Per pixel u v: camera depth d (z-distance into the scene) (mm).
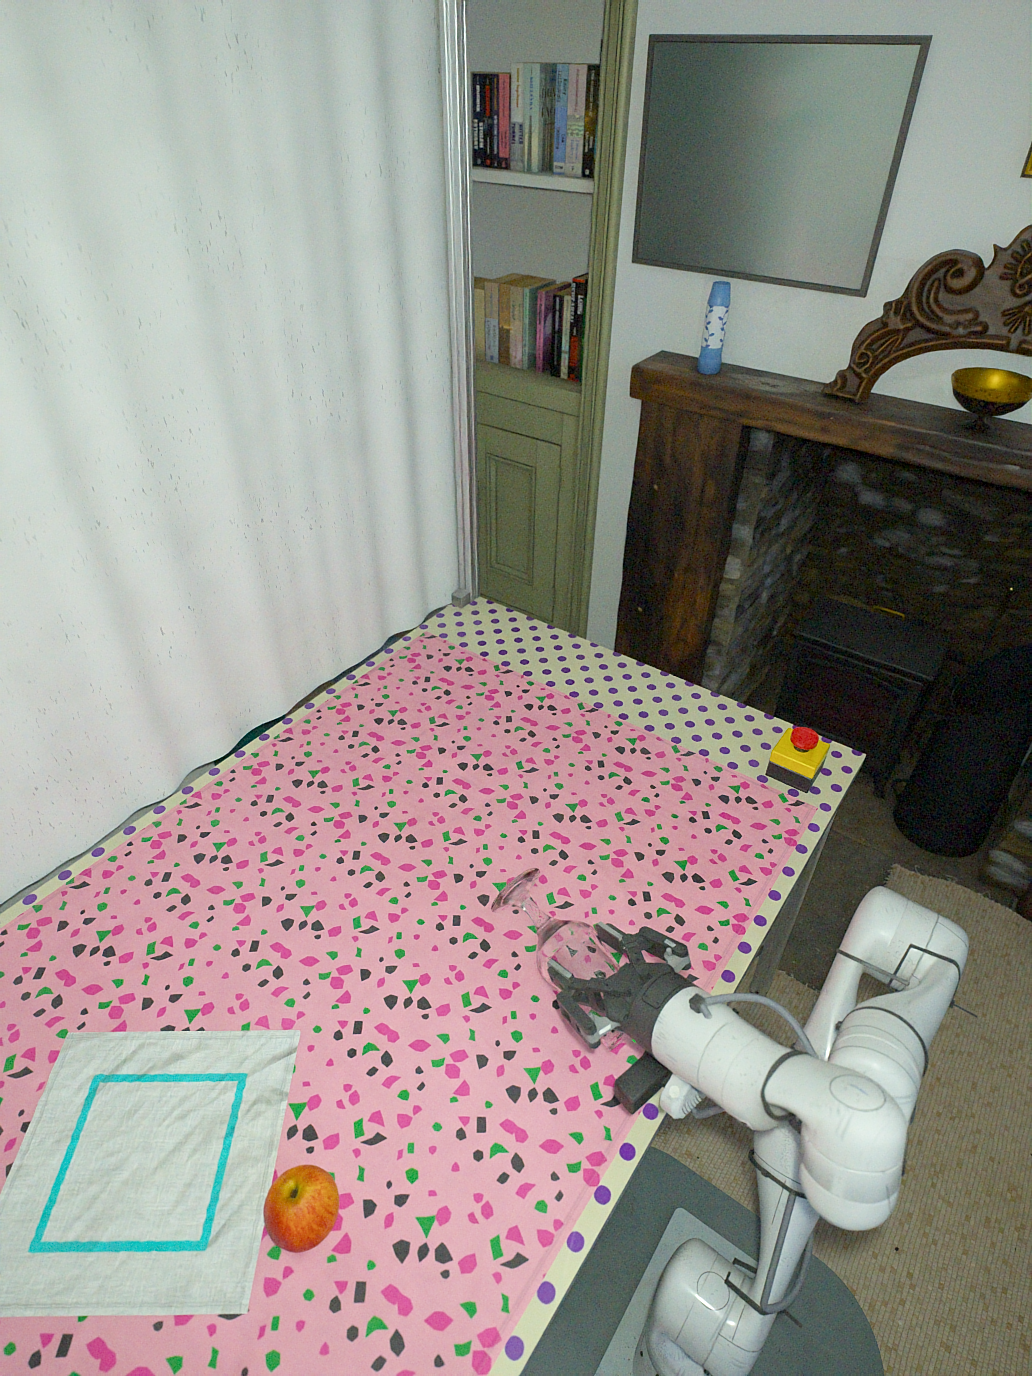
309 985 979
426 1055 912
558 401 2050
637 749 1309
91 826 1133
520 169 1870
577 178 1773
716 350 1662
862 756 1301
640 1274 1093
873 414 1523
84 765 1089
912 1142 1508
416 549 1491
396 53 1071
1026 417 1483
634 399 1926
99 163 835
